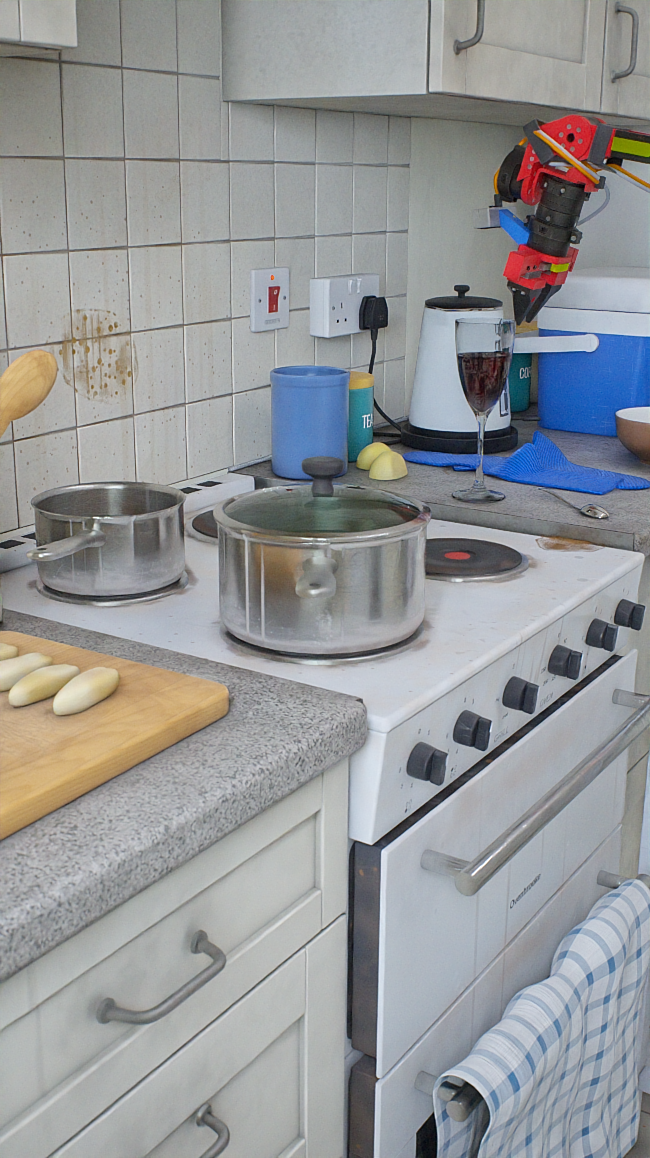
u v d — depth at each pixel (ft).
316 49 5.187
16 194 4.633
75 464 5.126
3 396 3.600
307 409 5.694
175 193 5.350
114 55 4.921
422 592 3.937
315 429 5.722
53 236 4.819
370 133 6.503
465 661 3.800
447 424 6.365
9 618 3.962
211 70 5.406
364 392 6.090
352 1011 3.776
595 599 4.567
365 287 6.497
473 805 3.943
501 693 4.036
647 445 6.022
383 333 6.935
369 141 6.507
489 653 3.874
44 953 2.452
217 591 4.429
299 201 6.091
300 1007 3.448
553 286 5.797
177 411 5.601
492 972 4.316
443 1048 4.073
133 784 2.883
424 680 3.654
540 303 5.829
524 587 4.493
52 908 2.442
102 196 4.998
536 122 5.431
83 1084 2.712
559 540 5.075
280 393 5.729
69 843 2.624
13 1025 2.530
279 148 5.892
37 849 2.599
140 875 2.655
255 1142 3.414
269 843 3.178
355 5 5.046
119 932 2.730
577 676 4.324
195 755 3.031
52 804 2.740
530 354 7.487
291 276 6.140
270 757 3.034
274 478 5.834
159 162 5.237
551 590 4.462
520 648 4.066
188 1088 3.055
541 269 5.605
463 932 4.047
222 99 5.489
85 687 3.098
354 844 3.643
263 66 5.339
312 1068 3.565
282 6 5.222
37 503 4.449
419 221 7.056
